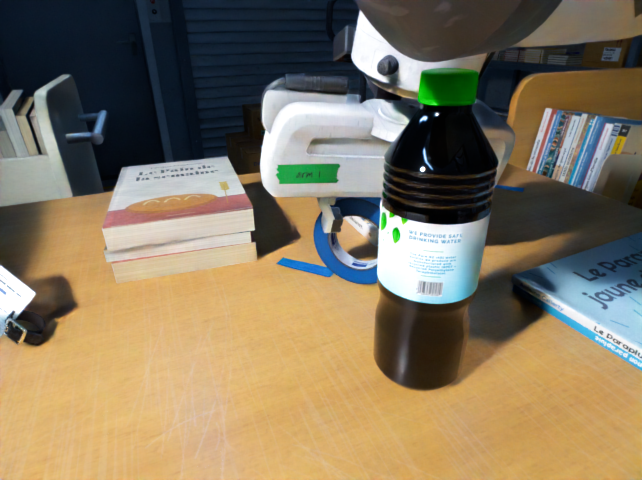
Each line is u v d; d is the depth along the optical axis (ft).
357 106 0.973
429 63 0.813
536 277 1.250
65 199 2.050
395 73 0.841
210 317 1.188
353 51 0.922
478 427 0.850
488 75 12.387
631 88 3.108
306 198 2.024
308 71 11.478
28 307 1.242
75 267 1.452
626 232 1.649
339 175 1.050
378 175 1.076
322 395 0.929
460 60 0.819
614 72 2.973
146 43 9.910
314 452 0.804
